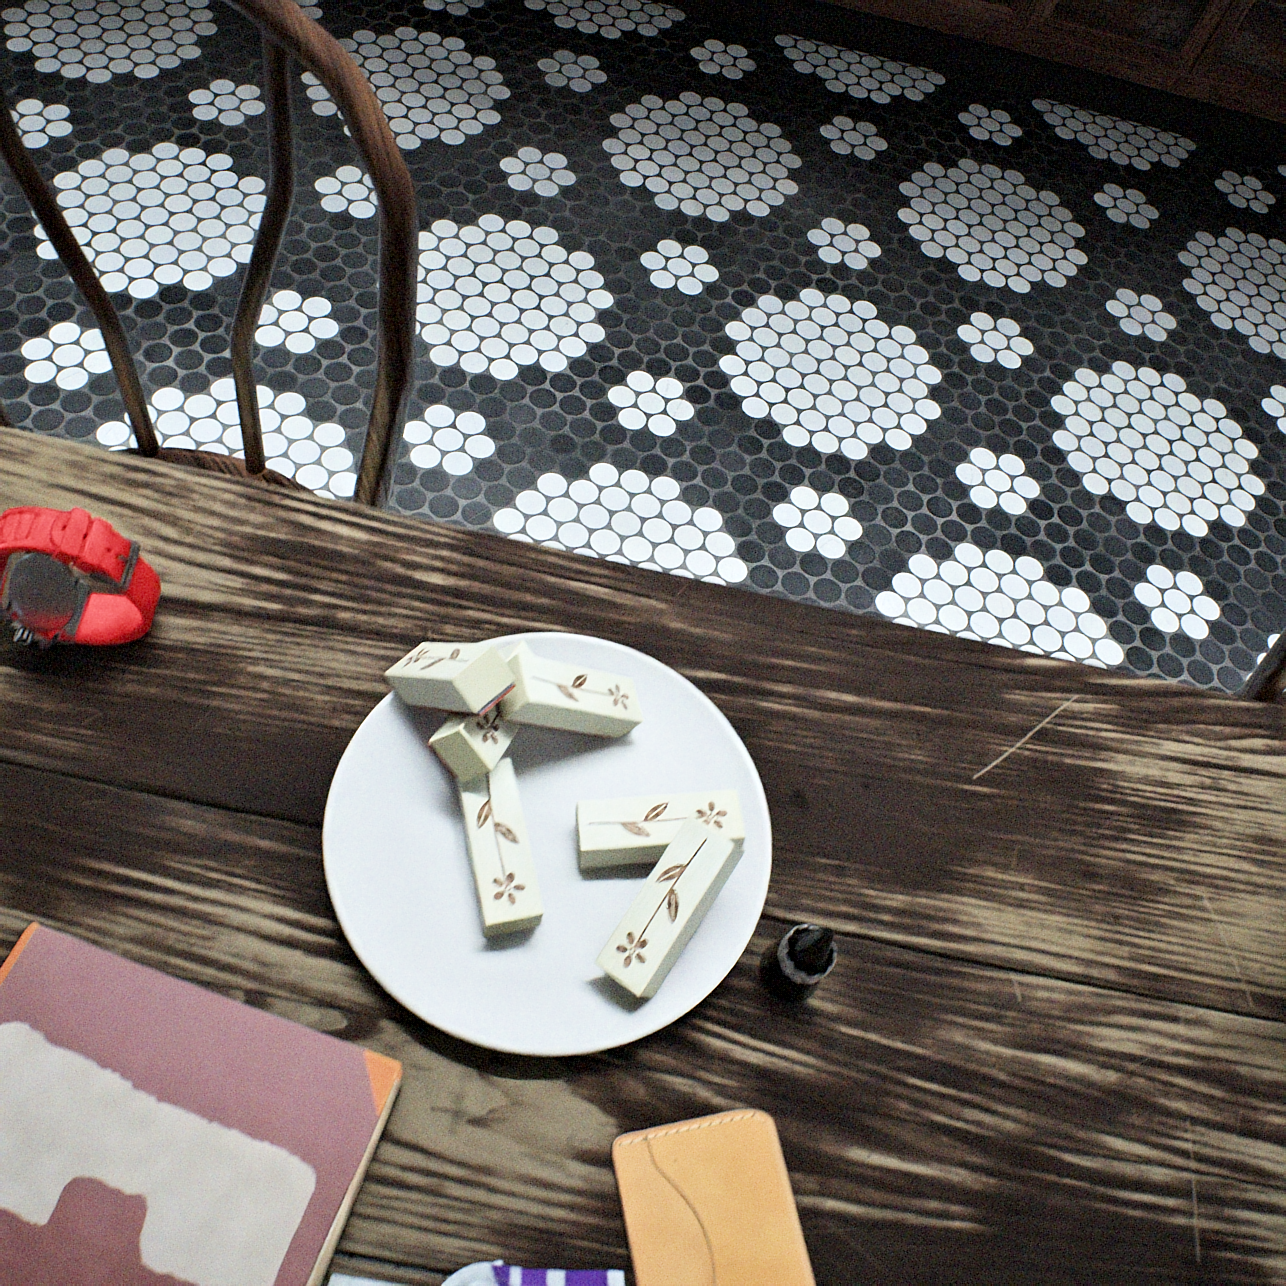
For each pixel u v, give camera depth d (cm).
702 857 47.7
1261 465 185.8
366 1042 47.2
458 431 163.0
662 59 219.1
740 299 186.9
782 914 53.0
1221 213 222.3
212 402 158.8
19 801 50.1
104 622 55.0
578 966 49.4
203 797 51.7
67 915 48.0
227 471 97.5
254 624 56.6
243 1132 43.2
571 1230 44.8
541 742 54.6
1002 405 183.4
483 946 49.2
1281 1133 51.2
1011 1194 48.1
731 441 170.3
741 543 160.5
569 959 49.5
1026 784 58.7
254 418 92.4
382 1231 43.7
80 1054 43.7
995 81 232.1
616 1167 45.9
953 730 59.8
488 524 155.3
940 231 204.5
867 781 57.4
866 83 225.8
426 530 61.1
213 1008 45.6
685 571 156.4
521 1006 48.1
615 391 171.9
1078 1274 46.8
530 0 222.9
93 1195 41.2
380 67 204.3
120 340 86.7
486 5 219.7
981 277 199.5
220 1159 42.6
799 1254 45.1
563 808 53.0
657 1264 44.3
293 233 178.7
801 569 159.8
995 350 190.1
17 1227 40.3
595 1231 44.9
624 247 189.0
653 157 202.7
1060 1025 52.3
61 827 49.8
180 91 192.7
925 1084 49.9
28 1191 40.9
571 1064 48.1
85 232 172.1
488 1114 46.5
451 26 214.3
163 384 159.1
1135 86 227.9
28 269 166.5
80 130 183.9
